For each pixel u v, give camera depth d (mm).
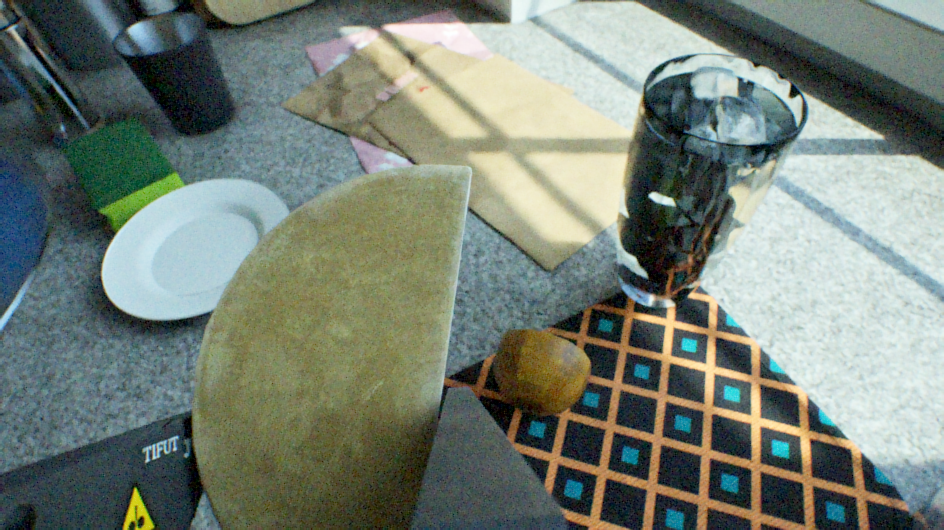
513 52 558
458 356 333
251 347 138
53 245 407
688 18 591
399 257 143
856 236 382
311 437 137
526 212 408
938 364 316
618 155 446
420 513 64
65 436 309
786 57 534
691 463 283
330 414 138
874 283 356
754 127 234
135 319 360
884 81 477
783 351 326
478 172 437
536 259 377
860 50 464
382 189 144
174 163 464
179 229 406
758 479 276
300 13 633
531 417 302
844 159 435
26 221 422
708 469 280
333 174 446
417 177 145
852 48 469
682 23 584
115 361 340
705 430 294
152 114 513
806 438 288
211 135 488
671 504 270
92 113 486
